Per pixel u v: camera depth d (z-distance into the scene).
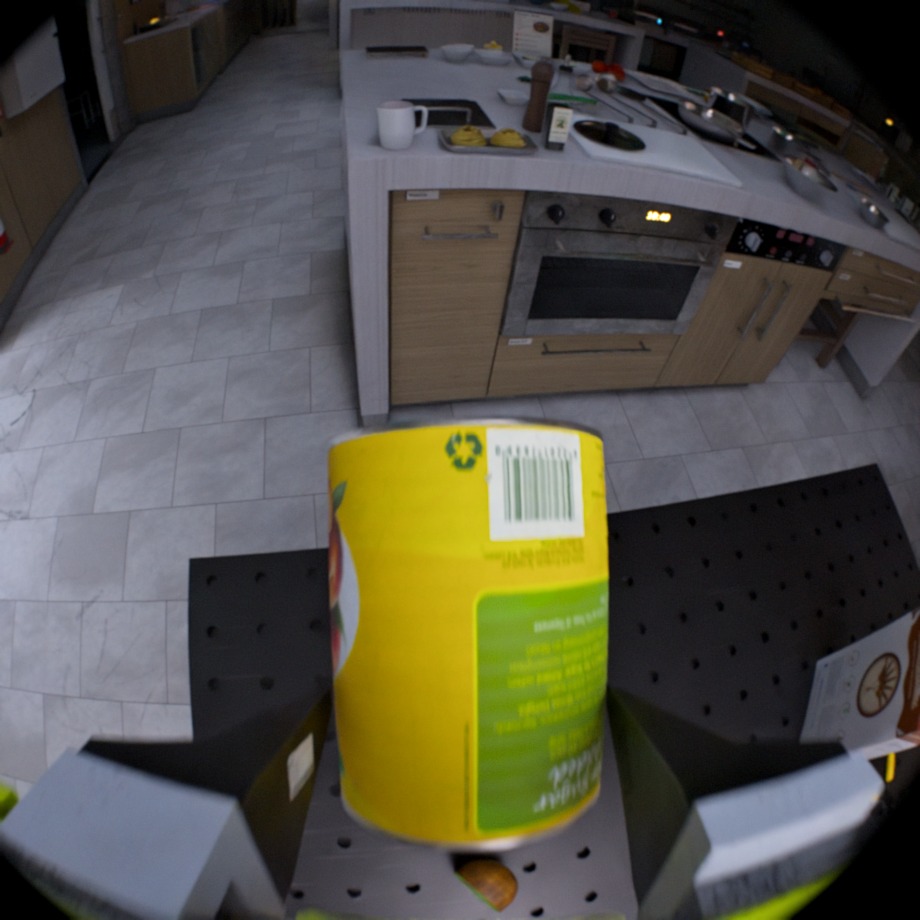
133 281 2.083
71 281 2.105
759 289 1.361
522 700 0.106
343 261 2.158
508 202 1.071
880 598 0.485
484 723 0.104
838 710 0.356
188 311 1.966
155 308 1.977
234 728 0.096
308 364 1.825
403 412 1.730
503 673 0.106
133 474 1.546
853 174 1.522
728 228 1.136
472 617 0.108
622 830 0.362
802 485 0.576
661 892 0.061
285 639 0.454
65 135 2.214
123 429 1.639
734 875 0.051
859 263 1.257
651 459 1.685
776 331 1.539
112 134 3.105
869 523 0.547
